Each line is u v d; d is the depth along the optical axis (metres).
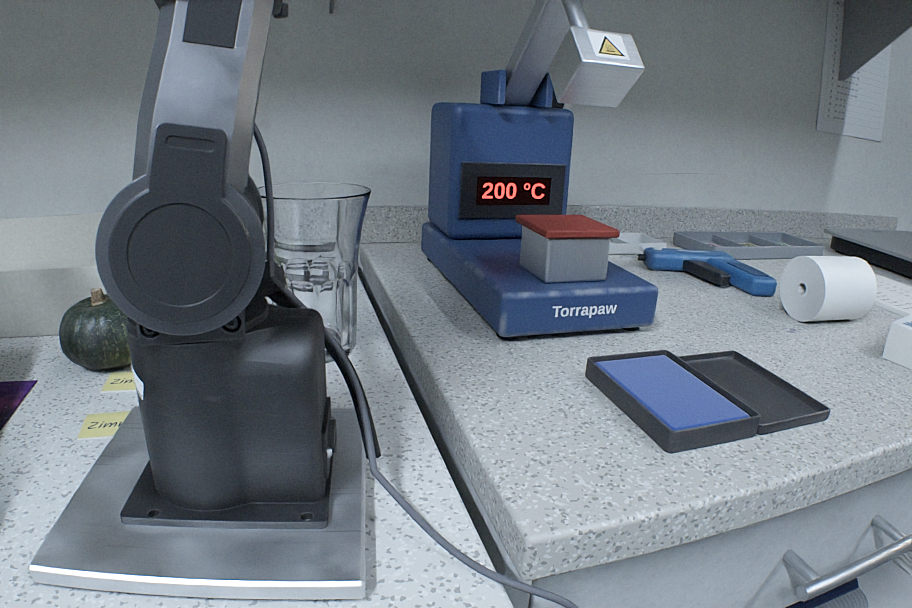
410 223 0.808
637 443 0.345
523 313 0.477
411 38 0.742
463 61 0.769
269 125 0.732
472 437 0.349
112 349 0.385
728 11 0.842
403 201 0.811
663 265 0.721
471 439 0.348
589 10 0.788
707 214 0.933
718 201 0.948
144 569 0.213
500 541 0.313
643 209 0.897
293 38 0.704
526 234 0.528
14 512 0.247
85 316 0.381
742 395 0.400
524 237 0.533
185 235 0.200
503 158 0.617
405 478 0.307
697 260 0.713
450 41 0.756
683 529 0.293
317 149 0.758
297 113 0.736
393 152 0.786
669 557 0.343
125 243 0.194
